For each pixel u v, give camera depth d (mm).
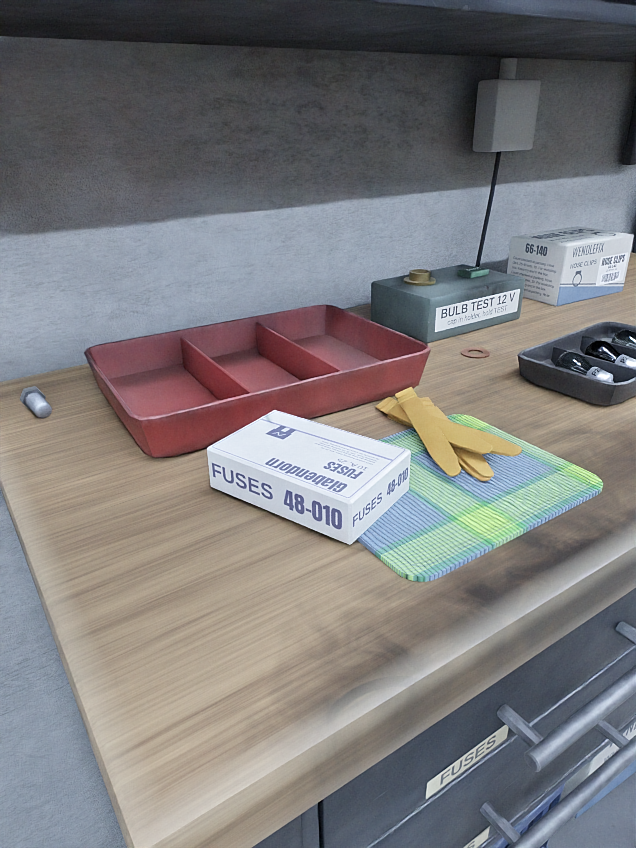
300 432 392
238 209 659
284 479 344
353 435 387
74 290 597
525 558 326
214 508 376
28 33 460
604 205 1008
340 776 250
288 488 345
